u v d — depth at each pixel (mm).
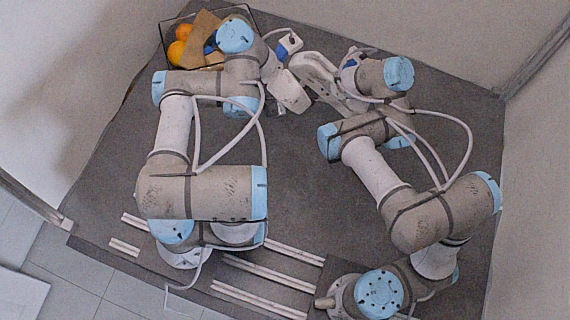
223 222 551
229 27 664
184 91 634
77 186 963
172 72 659
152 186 505
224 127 1068
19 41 624
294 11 1226
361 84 731
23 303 1463
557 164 817
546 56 964
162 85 644
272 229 958
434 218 527
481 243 977
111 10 878
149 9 1041
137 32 1021
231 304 877
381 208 579
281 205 986
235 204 514
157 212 512
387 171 608
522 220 882
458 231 551
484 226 998
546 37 954
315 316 851
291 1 1195
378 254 949
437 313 893
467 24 1027
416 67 1211
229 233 680
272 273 892
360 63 758
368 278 695
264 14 1258
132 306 1670
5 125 658
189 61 1036
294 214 978
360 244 957
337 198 1004
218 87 653
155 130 1049
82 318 1623
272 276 889
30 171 780
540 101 972
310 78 813
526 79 1064
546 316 665
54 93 776
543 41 969
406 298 701
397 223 535
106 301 1668
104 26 878
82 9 770
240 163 1026
